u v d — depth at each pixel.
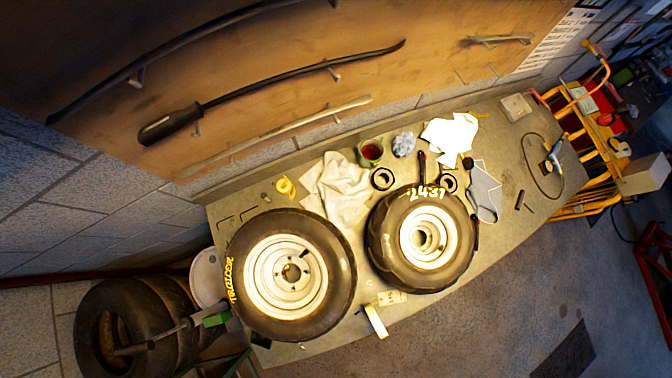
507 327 1.333
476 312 1.387
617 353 1.148
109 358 0.627
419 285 0.517
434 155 0.772
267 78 0.343
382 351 1.323
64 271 0.627
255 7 0.190
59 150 0.223
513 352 1.263
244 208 0.712
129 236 0.669
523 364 1.222
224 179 0.641
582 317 1.298
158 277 0.877
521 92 0.890
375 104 0.575
